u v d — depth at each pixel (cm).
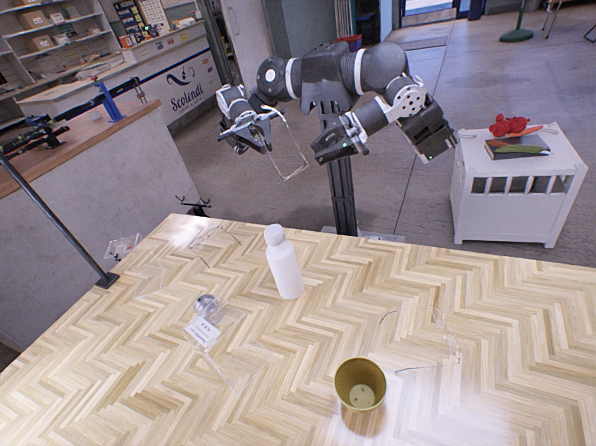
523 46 415.0
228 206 268.9
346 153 61.4
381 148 289.9
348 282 88.0
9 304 161.3
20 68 437.2
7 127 441.9
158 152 231.2
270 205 256.9
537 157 152.8
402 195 231.0
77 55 516.0
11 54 425.8
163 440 66.6
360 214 224.5
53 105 311.1
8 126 445.7
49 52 481.4
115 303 101.0
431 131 66.8
